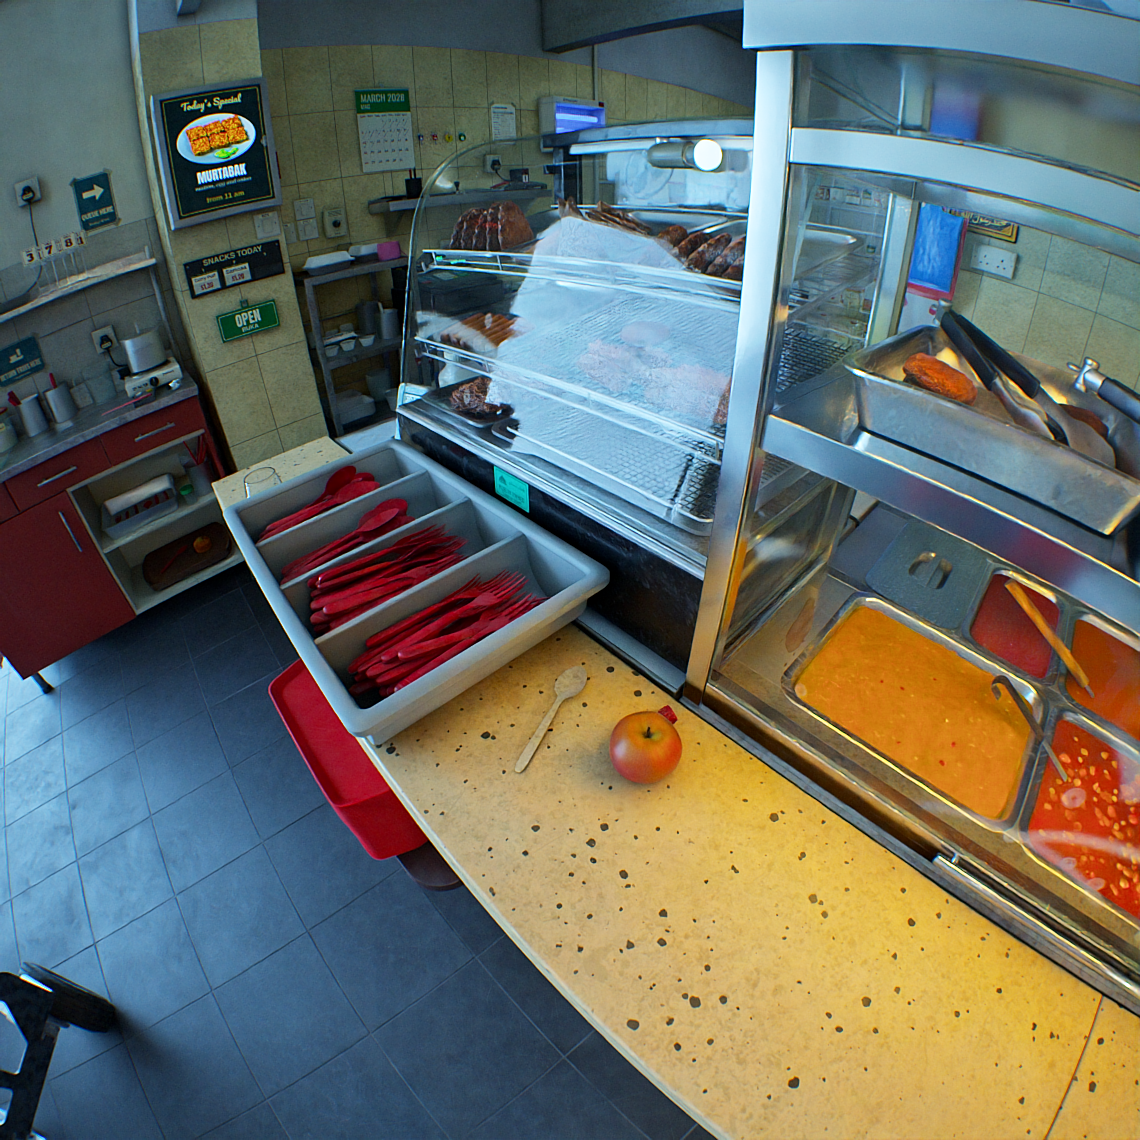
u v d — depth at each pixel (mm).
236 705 1587
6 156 928
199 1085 712
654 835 458
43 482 1281
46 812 1180
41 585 1414
